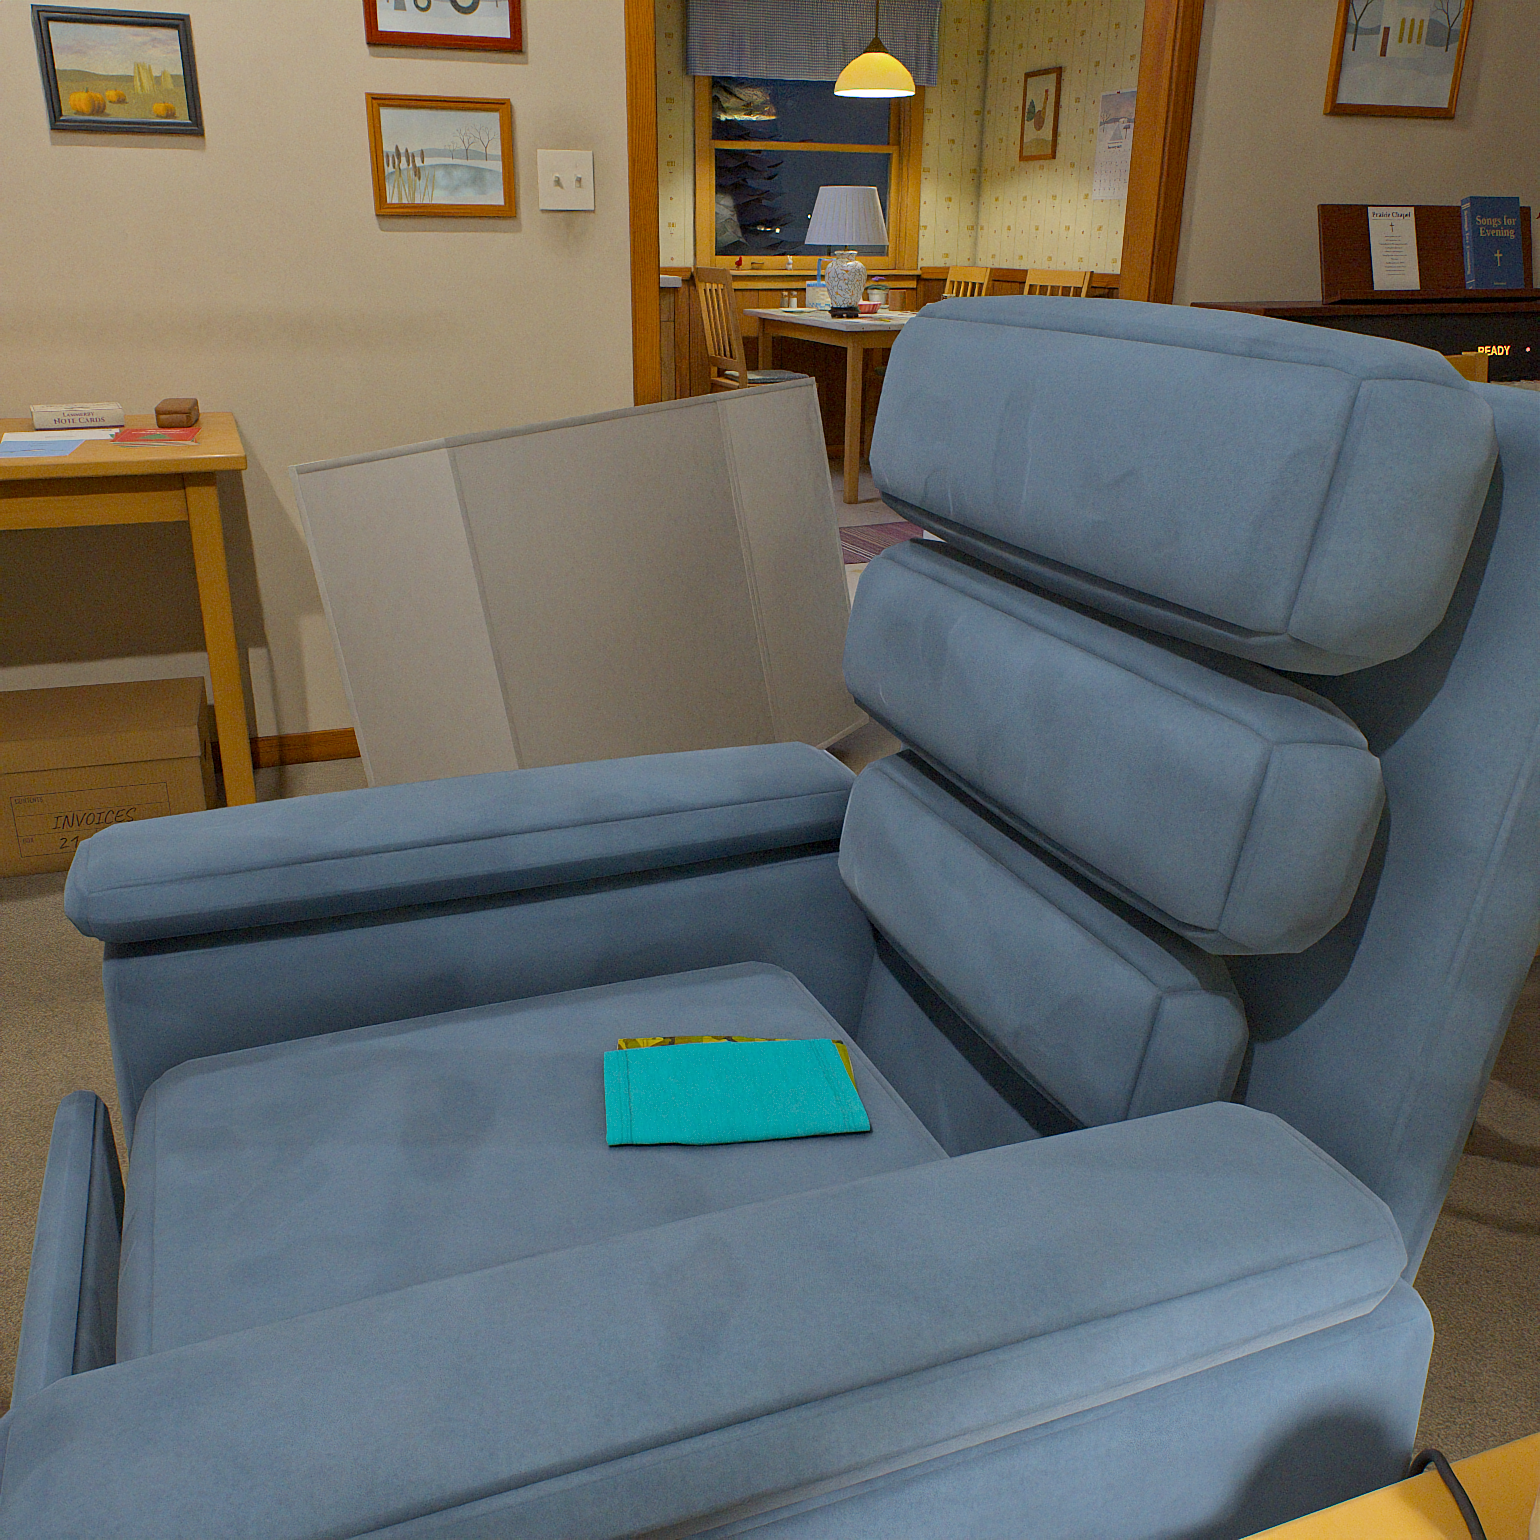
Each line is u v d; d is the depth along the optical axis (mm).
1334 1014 885
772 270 7010
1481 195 3805
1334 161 3611
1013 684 1003
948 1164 795
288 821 1231
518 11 2820
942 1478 701
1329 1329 788
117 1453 603
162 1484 588
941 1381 662
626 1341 658
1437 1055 835
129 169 2691
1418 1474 686
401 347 2964
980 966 1046
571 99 2925
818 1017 1221
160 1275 918
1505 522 798
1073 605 1015
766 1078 1087
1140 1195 765
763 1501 634
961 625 1083
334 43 2743
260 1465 596
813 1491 650
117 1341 907
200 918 1164
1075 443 927
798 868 1373
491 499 2219
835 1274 700
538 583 2308
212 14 2658
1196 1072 901
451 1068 1119
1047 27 6555
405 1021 1194
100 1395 634
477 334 3009
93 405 2647
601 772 1344
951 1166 788
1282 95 3498
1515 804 795
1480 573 811
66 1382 648
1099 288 6414
